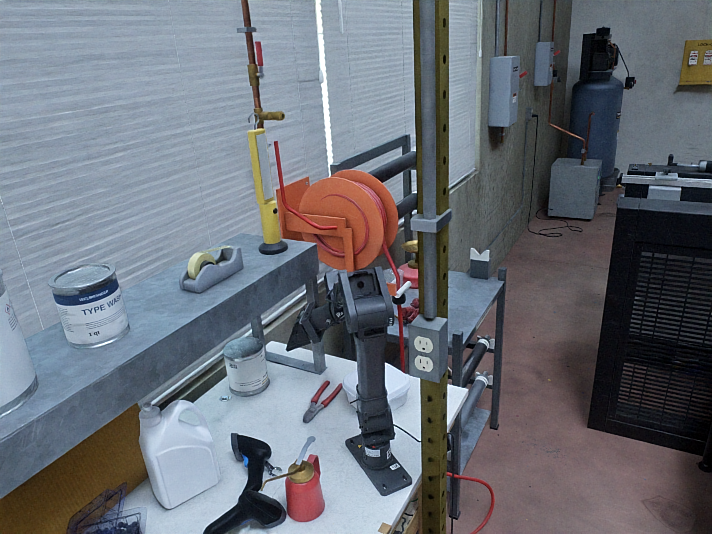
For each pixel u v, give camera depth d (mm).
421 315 953
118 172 1178
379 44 2163
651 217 2089
